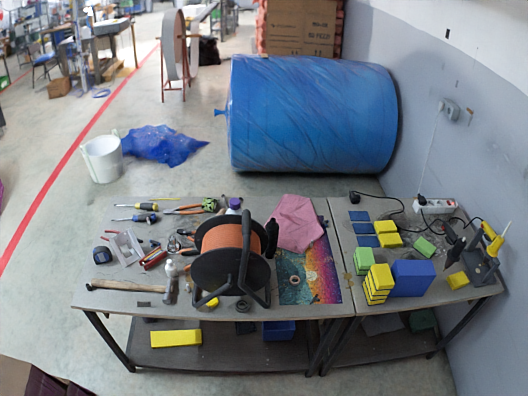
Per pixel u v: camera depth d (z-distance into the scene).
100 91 4.386
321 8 3.209
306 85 2.166
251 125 2.211
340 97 2.164
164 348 1.482
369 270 1.039
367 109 2.171
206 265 0.930
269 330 1.445
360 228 1.305
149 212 1.381
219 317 1.011
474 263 1.135
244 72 2.196
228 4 6.883
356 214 1.370
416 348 1.433
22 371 0.868
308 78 2.176
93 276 1.113
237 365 1.426
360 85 2.180
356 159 2.379
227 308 1.037
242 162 2.436
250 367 1.418
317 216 1.367
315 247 1.236
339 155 2.353
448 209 1.362
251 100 2.165
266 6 3.485
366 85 2.182
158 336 1.512
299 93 2.162
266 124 2.209
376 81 2.198
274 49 3.530
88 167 2.635
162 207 1.406
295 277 1.119
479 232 1.104
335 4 3.168
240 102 2.167
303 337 1.539
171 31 3.292
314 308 1.034
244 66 2.223
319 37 3.423
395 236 1.243
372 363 1.425
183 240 1.263
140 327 1.565
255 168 2.527
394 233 1.256
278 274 1.142
